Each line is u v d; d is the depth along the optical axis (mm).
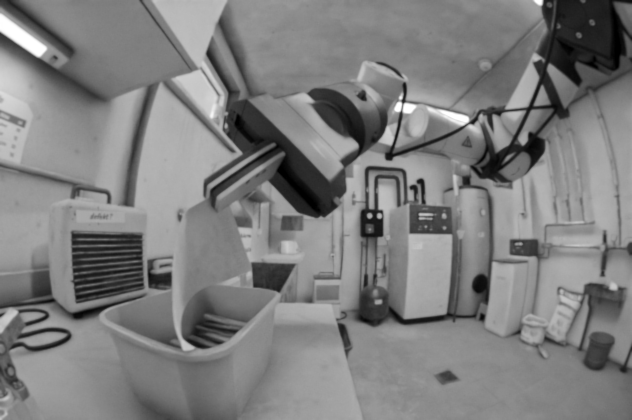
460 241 2231
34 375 63
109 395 106
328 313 411
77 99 285
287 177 180
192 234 138
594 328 692
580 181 952
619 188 545
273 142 155
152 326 175
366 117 188
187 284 146
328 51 1248
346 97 178
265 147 150
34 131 185
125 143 513
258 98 150
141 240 369
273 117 149
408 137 297
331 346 275
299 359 239
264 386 181
